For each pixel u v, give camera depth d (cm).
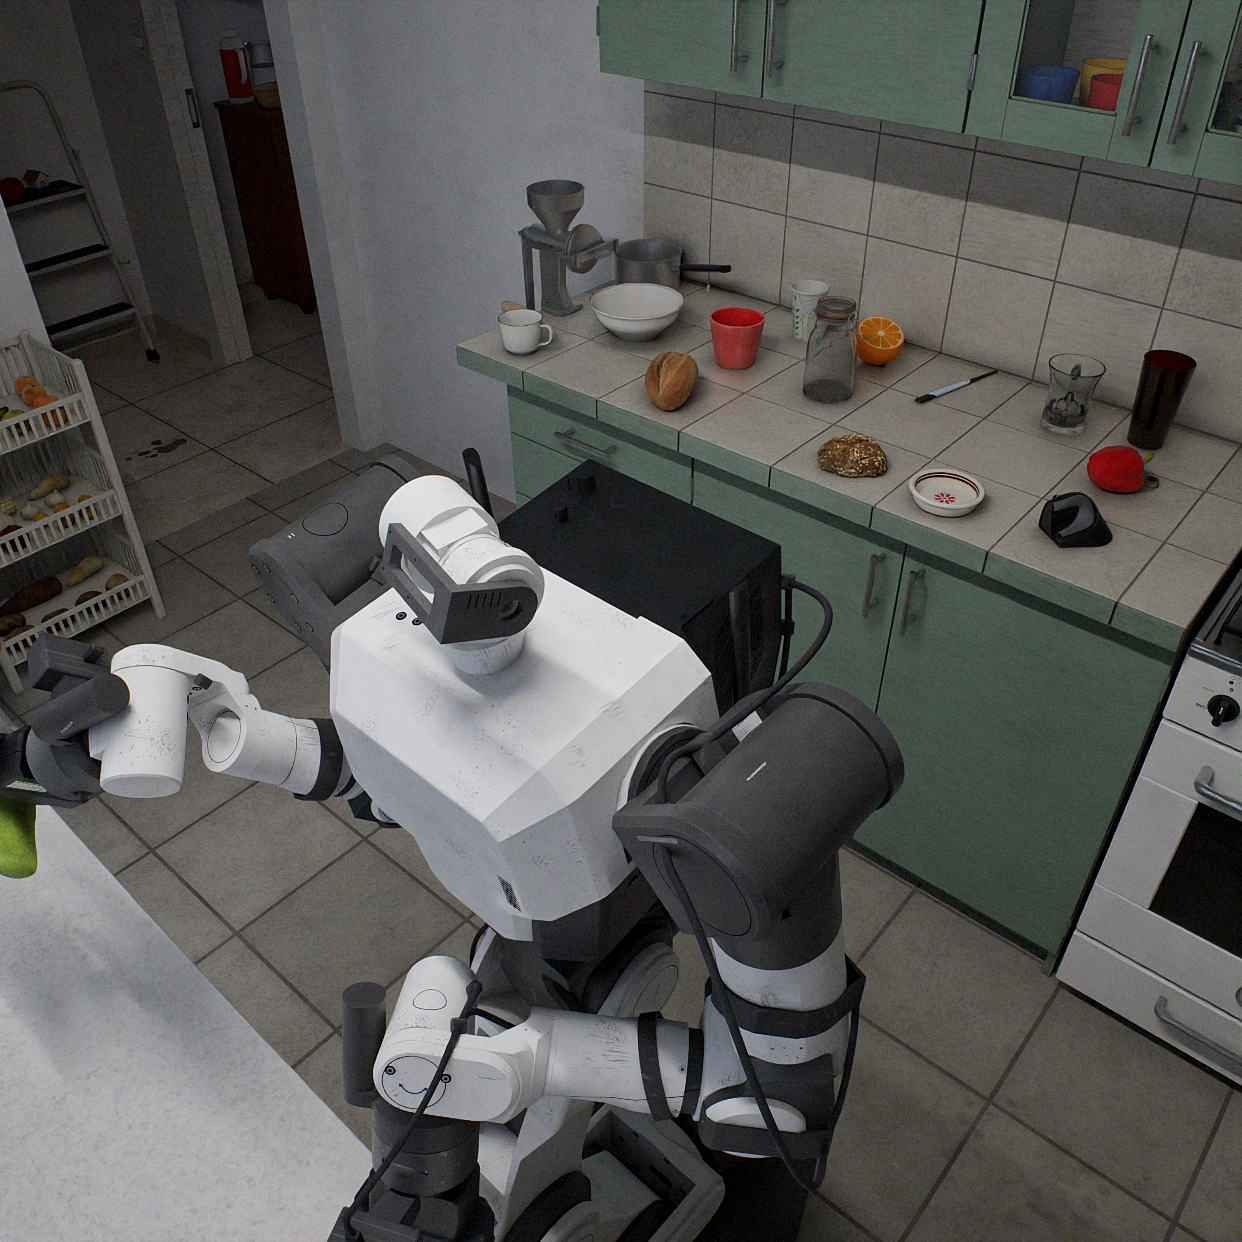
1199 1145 178.0
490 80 265.3
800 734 65.2
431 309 325.3
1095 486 176.4
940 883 209.9
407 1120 82.2
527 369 213.9
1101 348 196.3
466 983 87.7
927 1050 193.1
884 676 193.7
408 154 298.7
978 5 153.2
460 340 323.1
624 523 82.8
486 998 107.9
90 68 392.6
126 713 87.5
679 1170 143.6
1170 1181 173.3
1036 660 170.1
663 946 100.2
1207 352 184.2
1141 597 151.9
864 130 206.7
